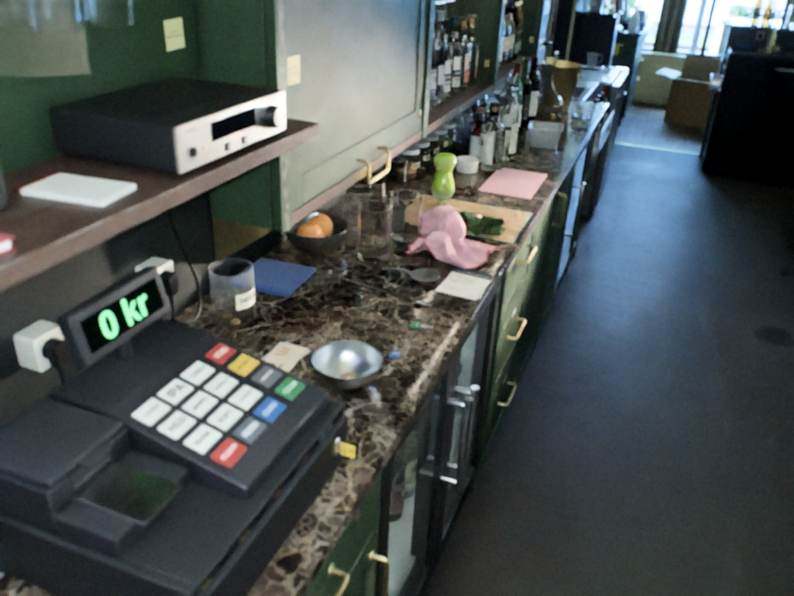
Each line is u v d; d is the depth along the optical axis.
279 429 1.038
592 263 4.223
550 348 3.326
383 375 1.414
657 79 8.365
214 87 1.293
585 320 3.587
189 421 1.000
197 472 0.955
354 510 1.109
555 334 3.446
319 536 1.034
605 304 3.755
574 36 6.274
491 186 2.499
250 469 0.962
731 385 3.117
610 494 2.467
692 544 2.279
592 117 3.559
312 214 2.002
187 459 0.952
